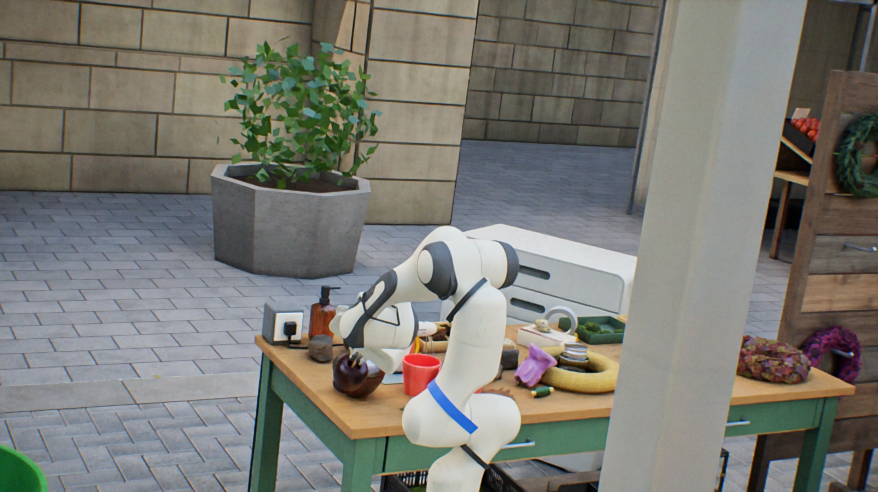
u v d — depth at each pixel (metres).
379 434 2.923
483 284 2.314
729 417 3.550
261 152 7.637
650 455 0.420
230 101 7.027
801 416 3.704
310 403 3.222
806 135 9.113
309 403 3.229
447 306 4.984
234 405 5.050
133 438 4.584
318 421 3.172
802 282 4.077
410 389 3.149
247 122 7.152
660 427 0.415
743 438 5.419
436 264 2.301
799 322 4.135
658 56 10.514
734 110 0.390
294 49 7.600
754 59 0.388
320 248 7.168
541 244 4.896
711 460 0.429
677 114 0.406
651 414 0.419
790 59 0.396
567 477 4.187
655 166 0.417
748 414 3.586
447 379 2.342
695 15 0.398
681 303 0.405
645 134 10.678
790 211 11.013
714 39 0.389
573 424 3.261
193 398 5.070
